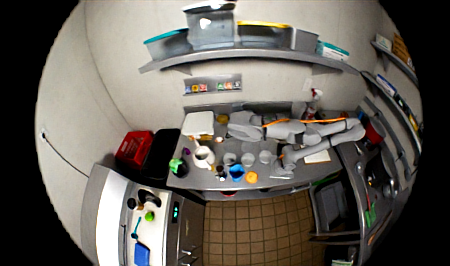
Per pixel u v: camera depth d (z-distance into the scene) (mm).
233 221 1039
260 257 683
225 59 642
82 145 411
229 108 891
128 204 351
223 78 730
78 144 367
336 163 540
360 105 790
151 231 344
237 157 663
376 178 279
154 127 1077
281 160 544
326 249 497
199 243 695
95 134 571
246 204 1175
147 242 291
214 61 650
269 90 798
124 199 405
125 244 230
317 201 843
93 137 545
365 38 300
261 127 372
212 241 867
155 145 982
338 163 536
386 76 306
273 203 1145
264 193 1041
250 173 581
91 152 502
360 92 698
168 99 841
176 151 711
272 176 551
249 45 417
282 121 382
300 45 371
